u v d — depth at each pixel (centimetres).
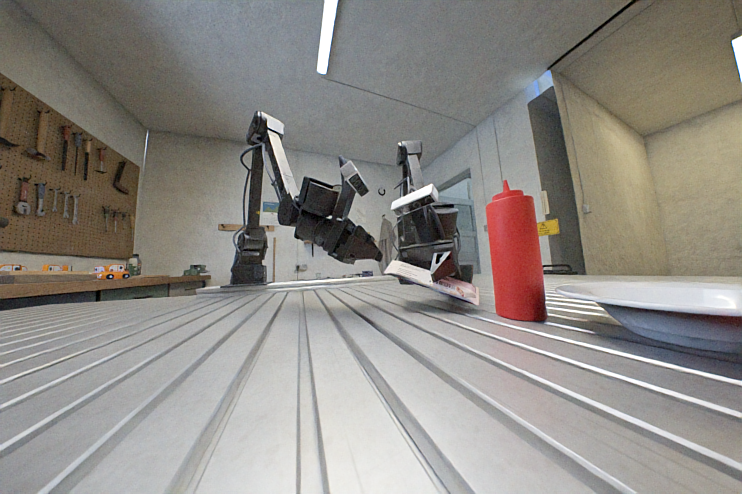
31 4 83.7
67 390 11.0
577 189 131.5
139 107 154.9
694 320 11.3
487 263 195.5
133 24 99.7
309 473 7.4
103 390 11.6
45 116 95.0
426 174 286.7
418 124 198.5
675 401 7.9
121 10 92.8
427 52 128.0
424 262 33.3
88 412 9.2
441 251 29.6
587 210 129.1
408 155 64.7
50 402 9.8
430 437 7.6
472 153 209.0
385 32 115.4
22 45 86.1
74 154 114.3
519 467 6.1
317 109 173.6
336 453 7.1
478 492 5.5
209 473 6.3
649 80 144.2
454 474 6.2
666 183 203.8
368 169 265.5
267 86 147.7
